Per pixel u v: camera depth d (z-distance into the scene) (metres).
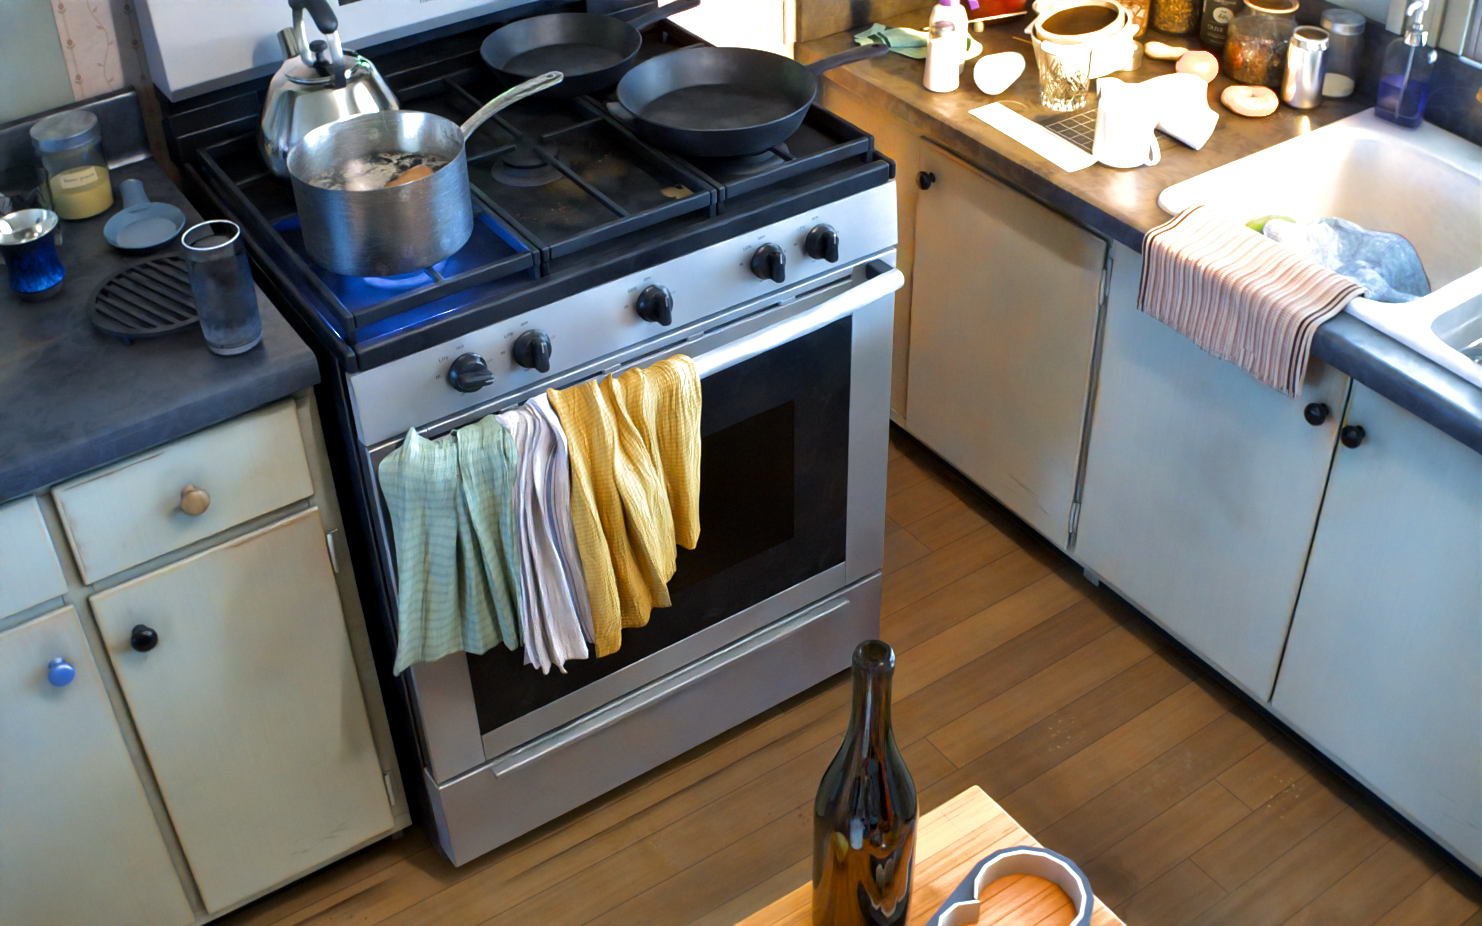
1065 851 2.282
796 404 2.140
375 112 1.862
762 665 2.380
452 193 1.769
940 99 2.520
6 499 1.594
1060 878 1.293
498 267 1.792
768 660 2.382
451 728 2.064
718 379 2.032
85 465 1.629
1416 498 1.974
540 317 1.827
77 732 1.817
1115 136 2.294
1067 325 2.449
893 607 2.709
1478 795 2.047
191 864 2.022
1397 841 2.267
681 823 2.344
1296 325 1.983
